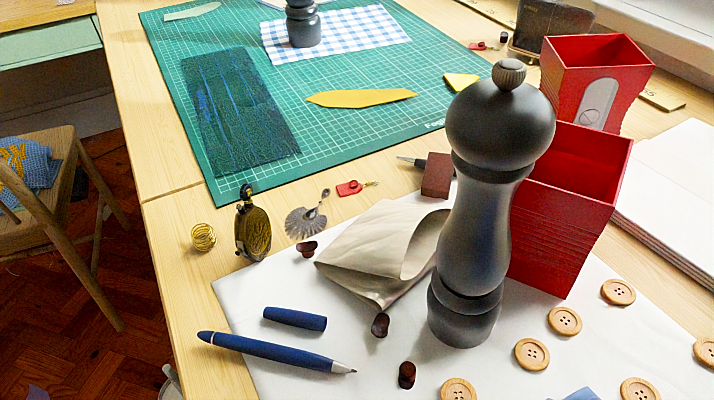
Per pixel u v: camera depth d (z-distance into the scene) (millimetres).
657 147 483
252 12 817
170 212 465
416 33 725
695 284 376
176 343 360
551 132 216
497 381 326
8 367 1328
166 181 500
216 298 388
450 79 611
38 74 1912
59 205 1167
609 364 331
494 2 805
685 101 562
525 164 220
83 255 1621
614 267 392
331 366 330
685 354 333
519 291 378
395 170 495
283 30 754
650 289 374
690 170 455
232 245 430
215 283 398
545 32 632
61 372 1309
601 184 366
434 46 691
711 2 645
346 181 486
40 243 1145
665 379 321
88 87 2031
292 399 323
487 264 277
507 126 208
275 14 805
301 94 611
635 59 442
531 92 217
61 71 1944
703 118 536
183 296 391
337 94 602
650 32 611
